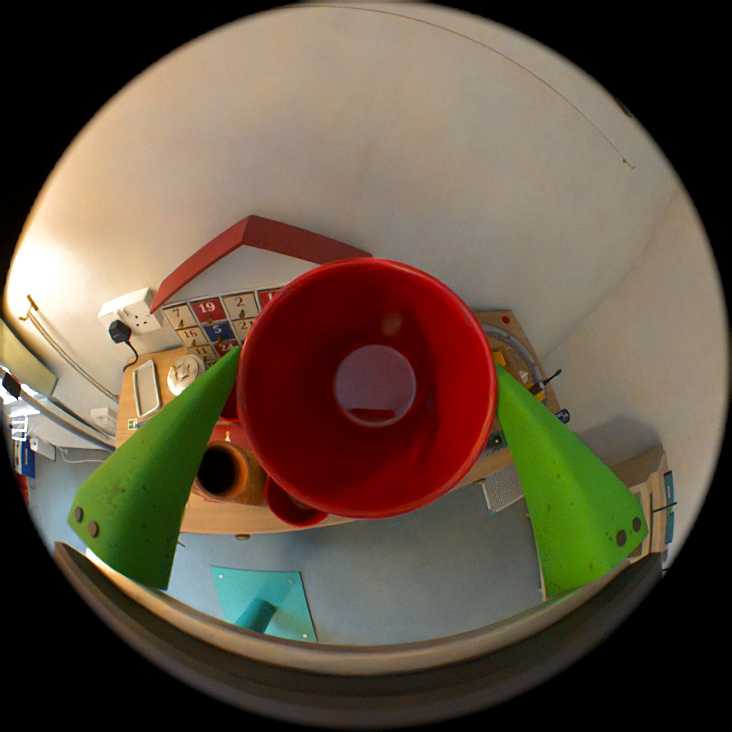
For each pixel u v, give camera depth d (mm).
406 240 416
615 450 764
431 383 145
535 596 751
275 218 319
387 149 256
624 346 722
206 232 294
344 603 772
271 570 815
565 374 1150
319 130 213
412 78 150
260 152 218
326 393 166
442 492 79
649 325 547
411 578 871
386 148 254
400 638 663
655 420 517
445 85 156
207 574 717
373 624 713
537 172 284
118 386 524
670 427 410
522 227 413
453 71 131
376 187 312
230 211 281
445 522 1035
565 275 589
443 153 266
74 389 430
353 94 171
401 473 104
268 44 68
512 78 115
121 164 120
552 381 1258
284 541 905
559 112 144
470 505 1087
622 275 634
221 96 120
